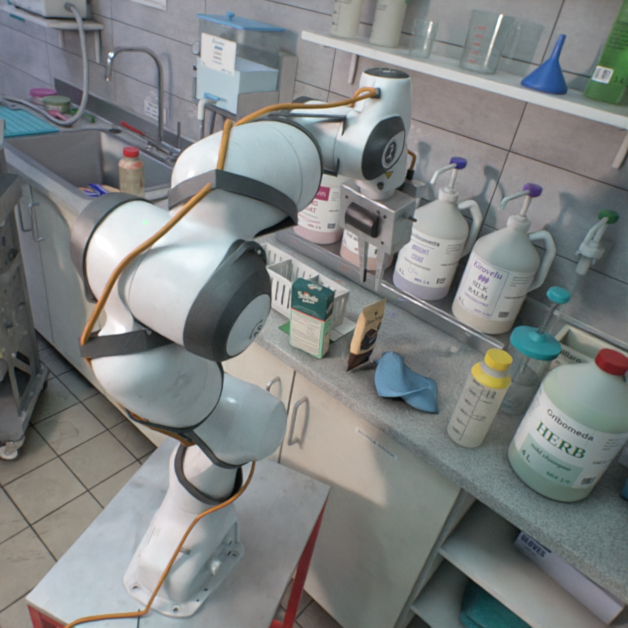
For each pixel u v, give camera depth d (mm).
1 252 1699
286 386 1296
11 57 2915
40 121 2289
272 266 1348
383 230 912
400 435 1068
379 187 852
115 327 533
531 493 983
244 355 1370
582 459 909
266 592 919
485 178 1398
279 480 1118
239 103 1570
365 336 1147
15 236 1810
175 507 879
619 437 880
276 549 988
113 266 488
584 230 1281
